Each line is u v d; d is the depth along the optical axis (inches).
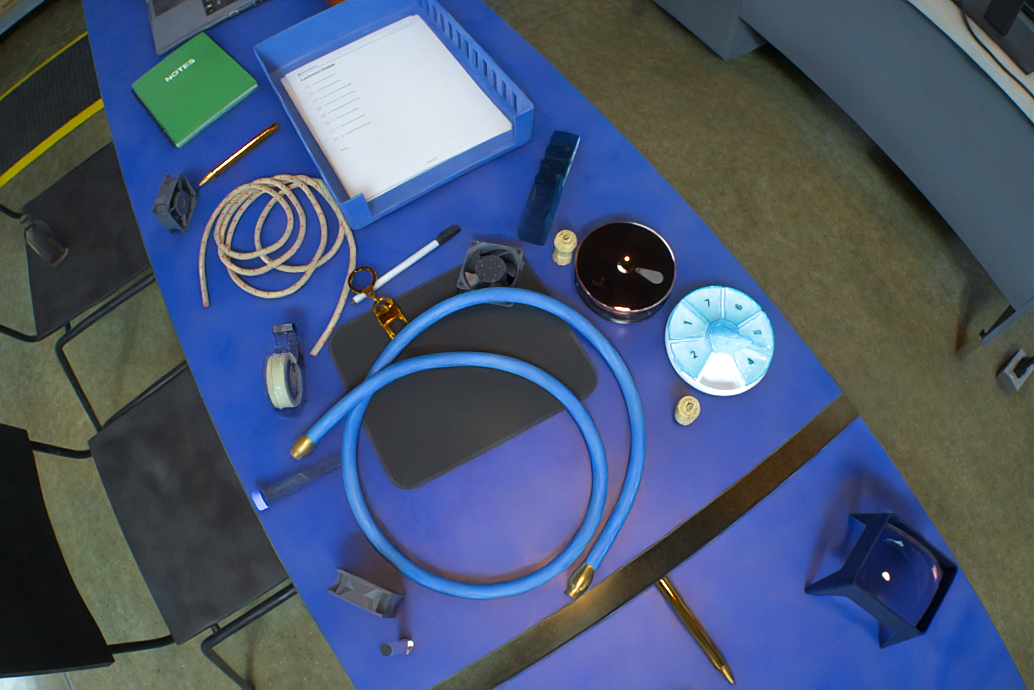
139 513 37.86
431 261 29.95
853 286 60.94
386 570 25.00
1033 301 43.86
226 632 35.64
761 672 22.66
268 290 29.84
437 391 27.55
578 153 31.86
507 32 35.45
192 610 35.53
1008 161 39.81
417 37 35.22
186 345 29.01
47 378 61.24
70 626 28.07
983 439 54.11
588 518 24.93
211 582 36.31
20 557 28.24
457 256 29.98
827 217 64.02
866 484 25.18
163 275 30.53
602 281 27.73
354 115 33.12
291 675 49.89
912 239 62.76
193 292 30.05
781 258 62.38
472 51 32.68
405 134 32.40
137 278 65.13
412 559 25.14
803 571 24.06
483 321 28.62
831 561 24.11
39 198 48.57
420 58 34.50
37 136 75.30
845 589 21.16
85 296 44.43
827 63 53.06
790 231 63.50
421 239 30.40
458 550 25.21
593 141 32.12
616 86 71.35
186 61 35.99
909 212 64.06
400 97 33.41
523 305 28.81
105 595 52.44
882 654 22.36
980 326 58.61
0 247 68.78
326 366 28.30
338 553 25.30
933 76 42.55
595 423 26.86
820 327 59.48
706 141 68.01
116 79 36.81
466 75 33.79
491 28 35.64
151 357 61.49
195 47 36.45
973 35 36.13
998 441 53.87
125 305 63.96
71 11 88.13
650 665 23.14
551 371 27.65
